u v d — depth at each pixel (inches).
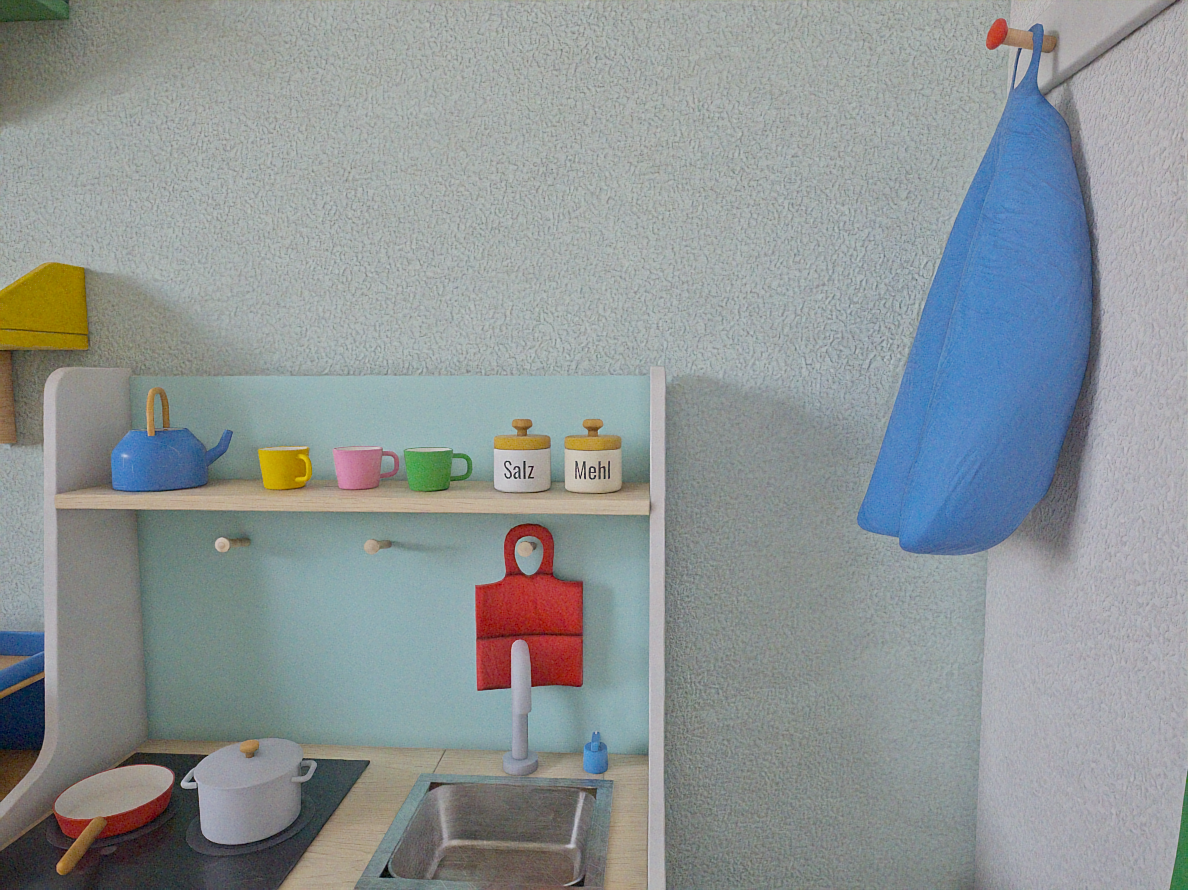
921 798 35.57
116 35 35.22
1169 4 22.18
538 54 33.96
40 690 35.86
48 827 29.40
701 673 35.81
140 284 36.13
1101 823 25.64
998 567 33.35
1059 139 26.37
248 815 28.20
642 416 34.05
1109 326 25.31
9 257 36.48
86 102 35.58
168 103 35.31
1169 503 22.33
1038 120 26.56
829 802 35.90
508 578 33.81
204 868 27.02
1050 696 28.96
